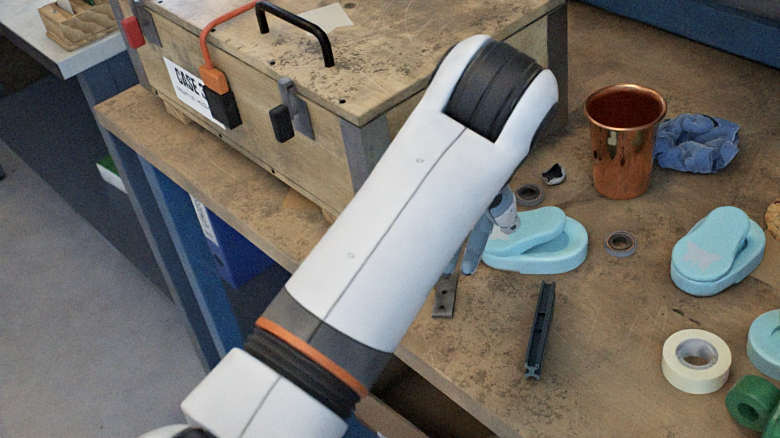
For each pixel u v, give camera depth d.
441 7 0.910
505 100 0.528
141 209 1.435
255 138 0.984
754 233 0.841
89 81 1.277
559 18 0.915
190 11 0.974
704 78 1.076
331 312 0.482
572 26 1.207
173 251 1.516
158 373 2.001
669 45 1.141
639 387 0.748
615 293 0.831
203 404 0.473
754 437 0.698
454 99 0.539
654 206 0.915
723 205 0.903
